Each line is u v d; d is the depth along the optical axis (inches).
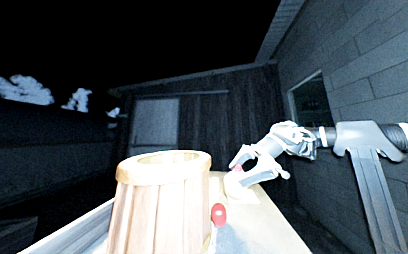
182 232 8.61
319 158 49.29
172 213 8.63
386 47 28.66
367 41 32.29
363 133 14.87
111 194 75.94
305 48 55.56
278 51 80.97
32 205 64.38
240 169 10.30
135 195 8.82
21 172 72.34
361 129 15.04
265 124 75.53
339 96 40.30
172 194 8.93
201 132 80.10
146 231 7.77
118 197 9.58
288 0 54.99
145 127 85.42
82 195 74.90
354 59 35.52
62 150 96.34
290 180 66.70
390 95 28.21
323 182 47.66
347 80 37.63
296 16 60.19
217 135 78.15
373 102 31.38
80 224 10.15
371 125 14.43
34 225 32.61
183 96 88.27
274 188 66.89
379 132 13.89
